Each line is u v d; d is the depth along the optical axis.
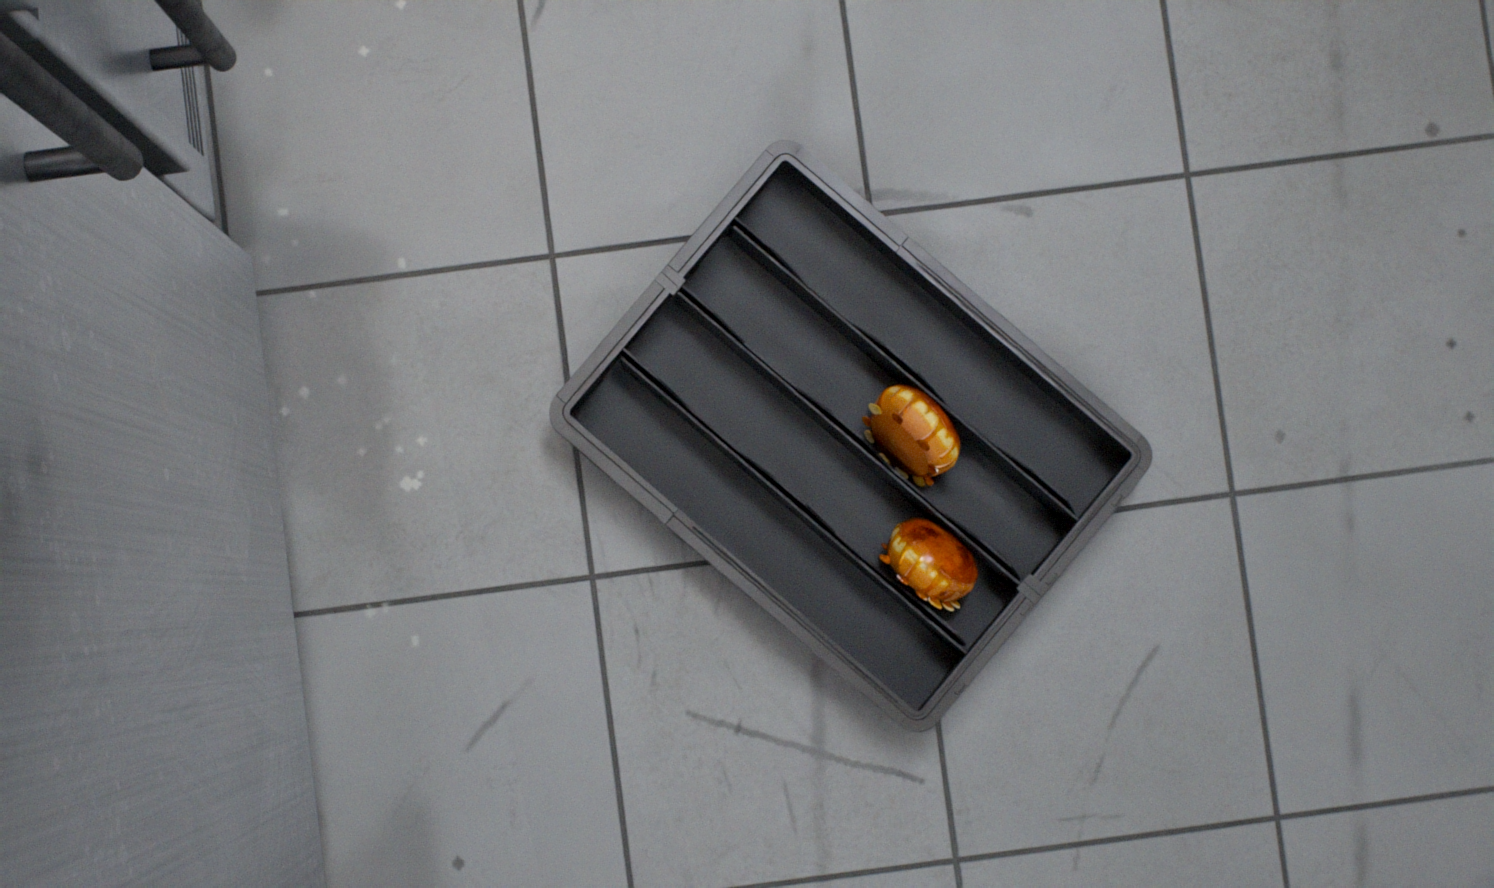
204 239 1.853
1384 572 2.212
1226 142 2.237
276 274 2.230
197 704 1.603
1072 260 2.231
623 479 2.135
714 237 2.148
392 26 2.245
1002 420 2.213
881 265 2.222
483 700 2.206
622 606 2.211
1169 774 2.201
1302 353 2.225
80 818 1.263
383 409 2.222
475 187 2.236
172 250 1.718
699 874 2.195
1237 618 2.210
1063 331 2.226
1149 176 2.236
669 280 2.146
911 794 2.200
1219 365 2.224
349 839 2.198
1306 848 2.197
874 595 2.203
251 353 2.007
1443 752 2.202
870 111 2.240
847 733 2.203
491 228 2.233
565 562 2.213
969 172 2.236
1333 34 2.244
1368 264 2.230
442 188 2.236
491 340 2.226
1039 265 2.230
